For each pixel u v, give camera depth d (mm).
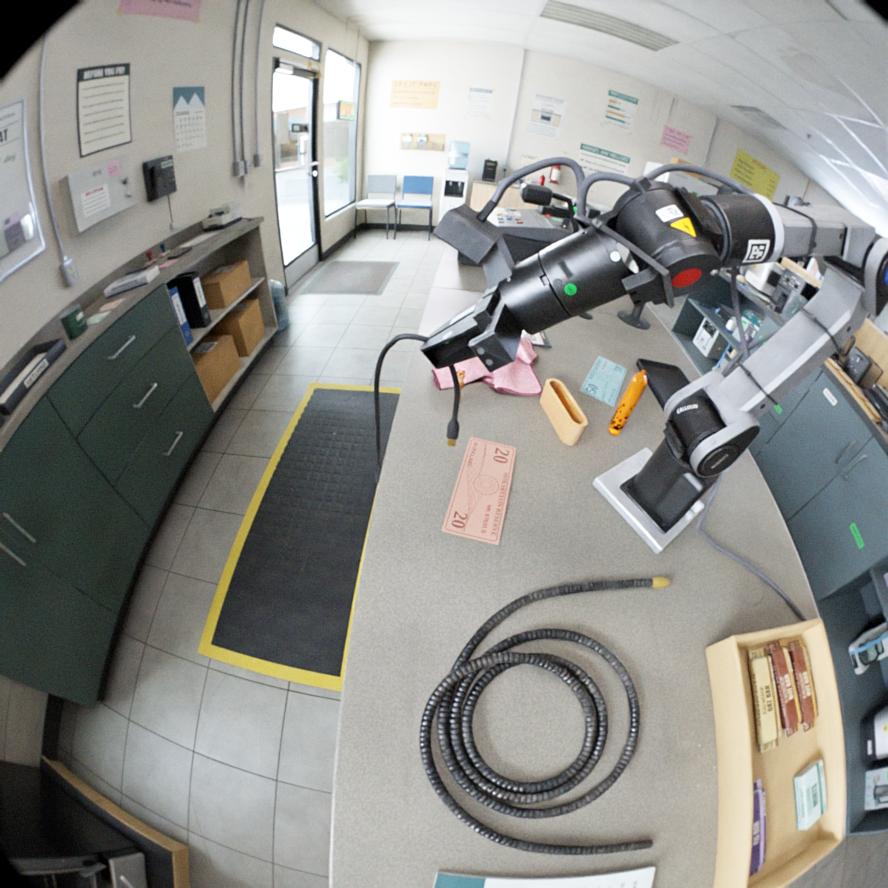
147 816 460
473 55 2381
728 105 1952
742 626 346
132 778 536
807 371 258
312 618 1124
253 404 1771
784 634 307
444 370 556
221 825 562
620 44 1554
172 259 1062
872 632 956
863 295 176
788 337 263
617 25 1203
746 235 164
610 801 221
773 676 280
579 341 730
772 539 442
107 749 560
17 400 429
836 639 1060
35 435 502
